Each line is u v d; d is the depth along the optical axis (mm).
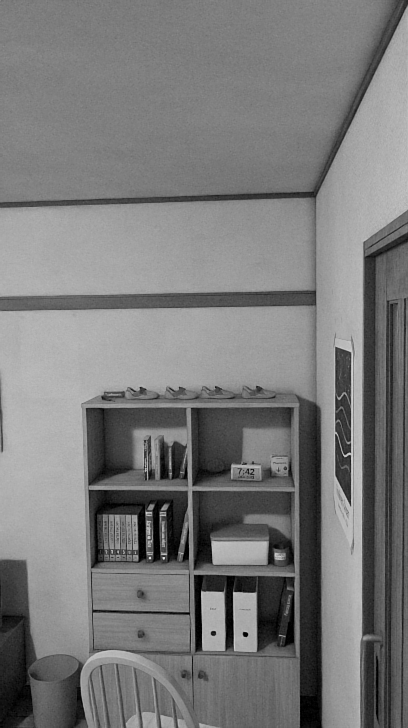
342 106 1612
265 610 2843
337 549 2066
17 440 2906
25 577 2953
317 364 2697
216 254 2760
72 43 1223
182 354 2807
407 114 1057
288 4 1085
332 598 2222
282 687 2540
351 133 1678
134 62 1317
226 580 2790
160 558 2644
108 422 2843
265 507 2808
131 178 2387
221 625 2586
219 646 2593
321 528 2592
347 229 1768
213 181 2461
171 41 1221
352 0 1074
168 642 2590
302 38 1217
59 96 1509
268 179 2441
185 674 2545
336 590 2103
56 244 2821
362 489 1496
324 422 2434
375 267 1438
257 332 2770
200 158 2108
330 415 2229
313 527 2812
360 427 1576
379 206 1306
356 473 1648
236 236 2747
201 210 2752
